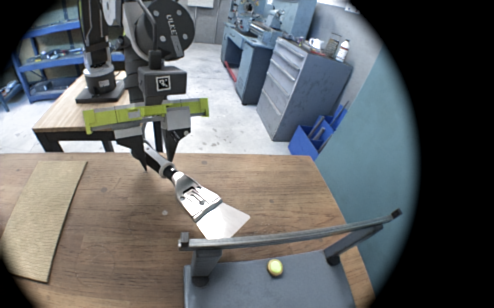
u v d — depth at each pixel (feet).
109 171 1.136
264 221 0.998
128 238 0.866
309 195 1.146
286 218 1.019
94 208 0.952
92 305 0.634
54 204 0.915
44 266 0.686
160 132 2.956
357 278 0.773
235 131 6.210
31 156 1.151
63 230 0.840
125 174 1.133
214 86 8.545
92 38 1.285
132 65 0.728
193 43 14.560
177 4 0.552
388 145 1.268
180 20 0.576
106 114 0.768
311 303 0.628
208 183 1.146
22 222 0.805
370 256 1.364
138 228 0.908
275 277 0.708
